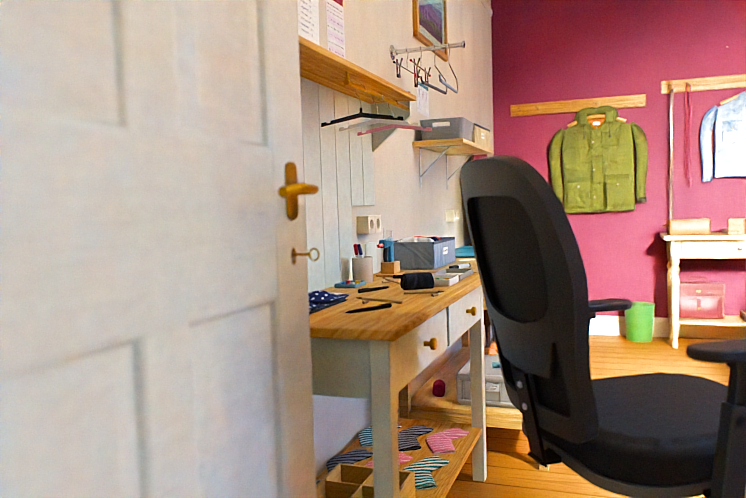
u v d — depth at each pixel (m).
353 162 2.288
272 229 1.162
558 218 1.156
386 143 2.671
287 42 1.213
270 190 1.156
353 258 2.180
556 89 4.873
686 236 4.241
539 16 4.874
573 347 1.193
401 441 2.225
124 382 0.840
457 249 3.485
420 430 2.331
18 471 0.691
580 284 1.158
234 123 1.068
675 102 4.607
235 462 1.062
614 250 4.822
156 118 0.884
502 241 1.362
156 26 0.884
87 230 0.773
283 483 1.202
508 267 1.366
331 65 1.770
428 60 3.289
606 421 1.342
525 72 4.940
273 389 1.185
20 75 0.696
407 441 2.224
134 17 0.846
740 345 1.172
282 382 1.194
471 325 2.177
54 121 0.731
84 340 0.768
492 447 2.705
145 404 0.866
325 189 2.064
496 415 2.539
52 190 0.727
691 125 4.584
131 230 0.840
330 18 2.142
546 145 4.929
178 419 0.924
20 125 0.689
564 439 1.379
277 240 1.178
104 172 0.797
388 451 1.389
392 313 1.550
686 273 4.669
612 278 4.842
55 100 0.743
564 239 1.152
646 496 1.204
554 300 1.203
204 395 0.992
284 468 1.202
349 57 2.300
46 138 0.719
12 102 0.694
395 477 1.407
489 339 4.485
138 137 0.852
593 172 4.726
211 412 1.005
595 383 1.621
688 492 1.206
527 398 1.372
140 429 0.865
